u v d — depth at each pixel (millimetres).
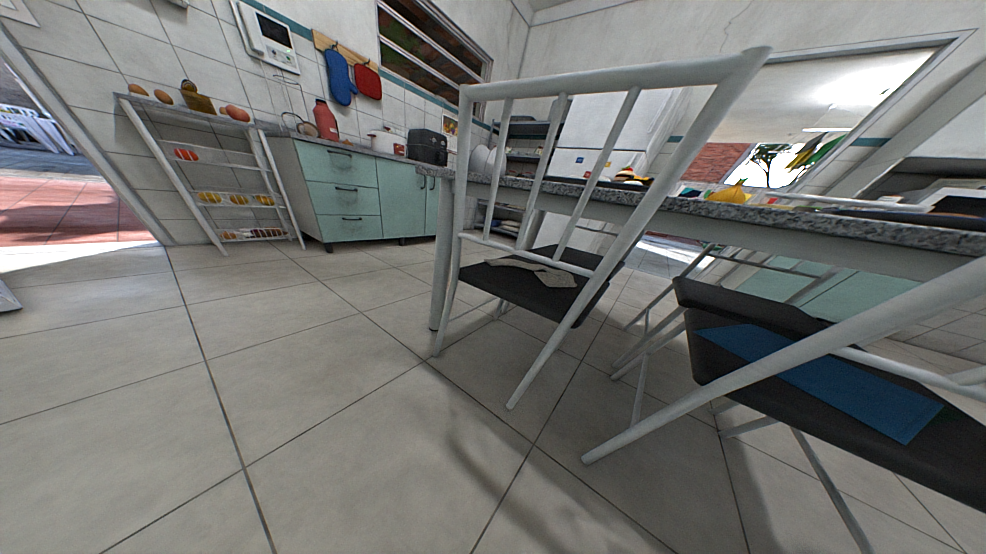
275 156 1298
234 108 1012
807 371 373
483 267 623
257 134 1278
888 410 311
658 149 1802
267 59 1146
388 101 1646
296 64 1223
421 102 1814
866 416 293
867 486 586
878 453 253
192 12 955
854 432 267
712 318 530
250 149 1291
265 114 1258
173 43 962
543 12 1990
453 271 550
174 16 933
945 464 243
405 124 1820
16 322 656
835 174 1502
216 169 1242
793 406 292
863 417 290
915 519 529
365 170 1372
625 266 2553
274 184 1450
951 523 533
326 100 1405
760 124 3224
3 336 609
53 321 679
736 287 1757
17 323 654
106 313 740
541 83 255
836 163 1483
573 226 324
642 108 1427
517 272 627
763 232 277
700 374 340
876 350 1420
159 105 863
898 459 246
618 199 313
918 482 244
